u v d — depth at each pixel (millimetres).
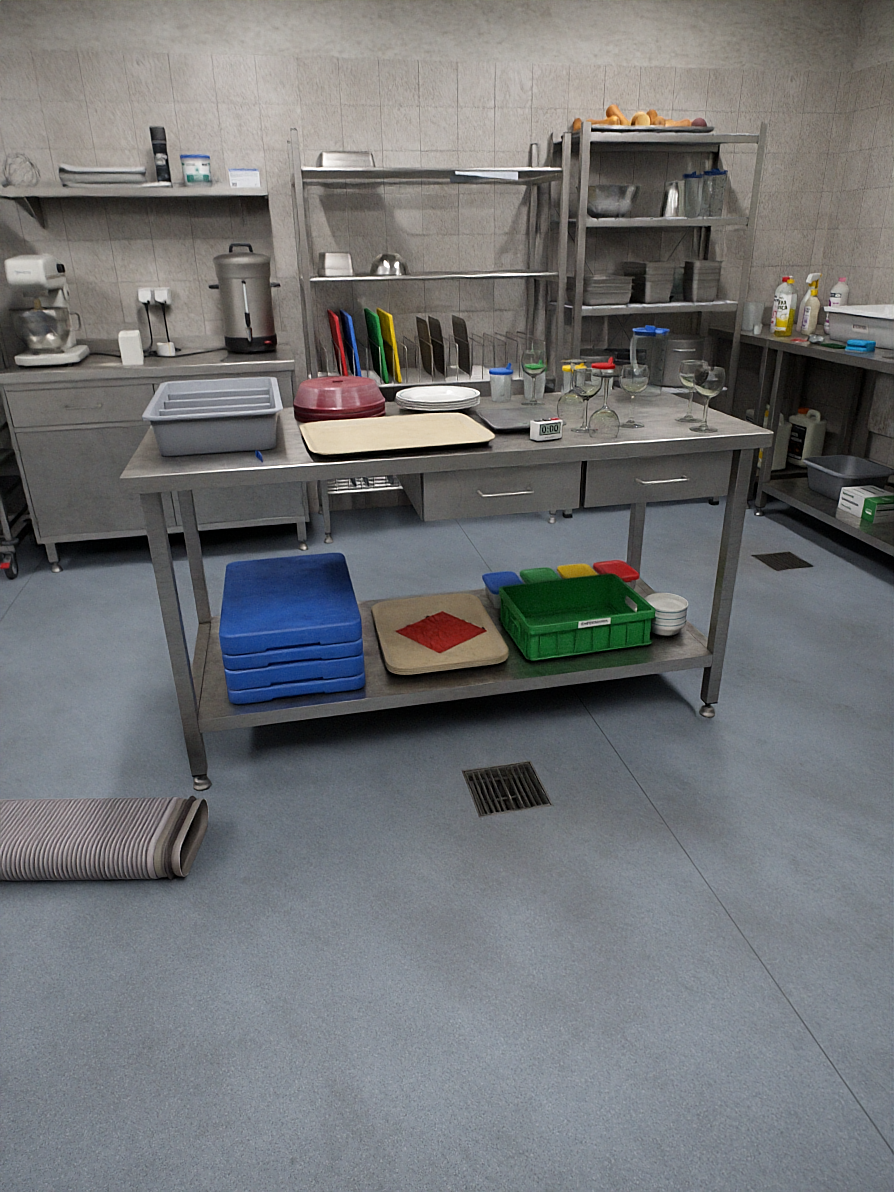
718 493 2100
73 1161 1267
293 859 1878
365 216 3750
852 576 3372
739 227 4157
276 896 1773
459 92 3629
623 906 1732
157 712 2474
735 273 4251
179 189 3321
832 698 2492
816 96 3977
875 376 3927
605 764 2198
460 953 1624
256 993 1545
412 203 3772
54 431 3282
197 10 3302
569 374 3851
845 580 3335
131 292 3665
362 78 3526
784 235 4226
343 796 2088
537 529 3971
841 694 2513
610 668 2253
